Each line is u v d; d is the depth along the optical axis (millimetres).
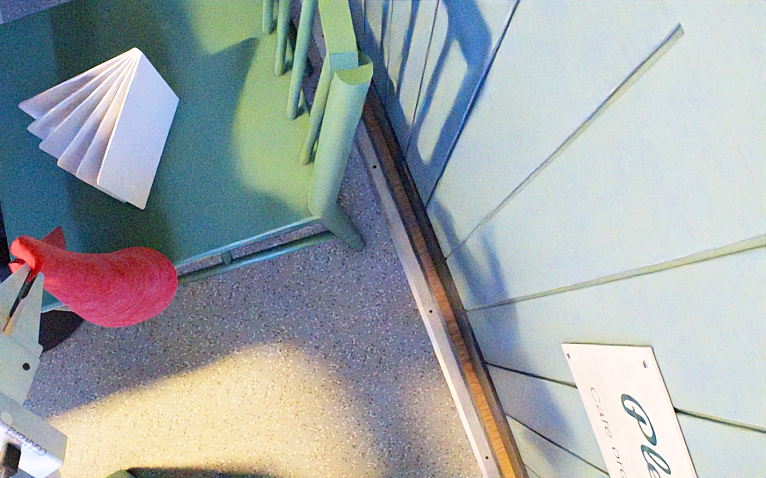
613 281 437
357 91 432
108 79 677
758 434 301
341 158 578
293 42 1145
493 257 773
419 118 908
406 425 1204
